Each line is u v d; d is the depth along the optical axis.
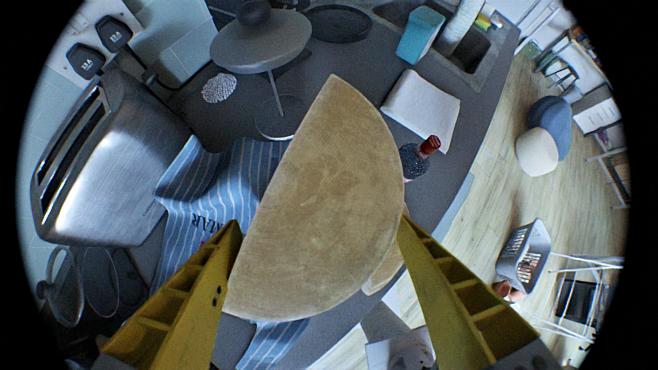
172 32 0.235
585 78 1.292
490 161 1.324
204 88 0.332
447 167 0.323
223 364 0.244
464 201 1.249
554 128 1.103
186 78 0.348
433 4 0.479
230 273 0.084
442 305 0.055
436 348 0.052
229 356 0.249
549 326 1.008
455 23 0.435
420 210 0.306
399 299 1.115
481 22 0.436
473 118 0.349
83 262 0.254
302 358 0.255
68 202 0.111
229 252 0.086
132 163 0.172
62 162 0.116
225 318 0.264
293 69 0.356
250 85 0.347
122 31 0.140
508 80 1.578
